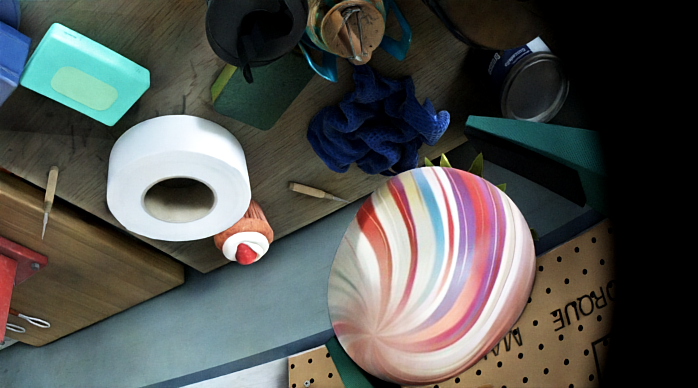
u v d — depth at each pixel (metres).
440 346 0.055
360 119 0.391
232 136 0.476
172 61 0.409
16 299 0.867
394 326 0.060
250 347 0.624
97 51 0.389
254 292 0.657
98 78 0.406
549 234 0.311
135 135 0.474
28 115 0.483
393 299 0.061
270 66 0.364
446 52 0.330
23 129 0.502
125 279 0.770
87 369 0.917
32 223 0.655
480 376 0.328
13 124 0.496
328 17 0.288
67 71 0.401
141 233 0.561
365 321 0.065
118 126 0.488
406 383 0.063
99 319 0.913
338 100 0.417
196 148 0.439
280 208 0.578
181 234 0.555
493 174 0.391
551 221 0.312
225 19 0.231
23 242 0.699
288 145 0.483
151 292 0.801
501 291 0.053
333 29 0.296
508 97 0.281
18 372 1.145
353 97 0.371
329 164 0.456
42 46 0.380
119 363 0.845
